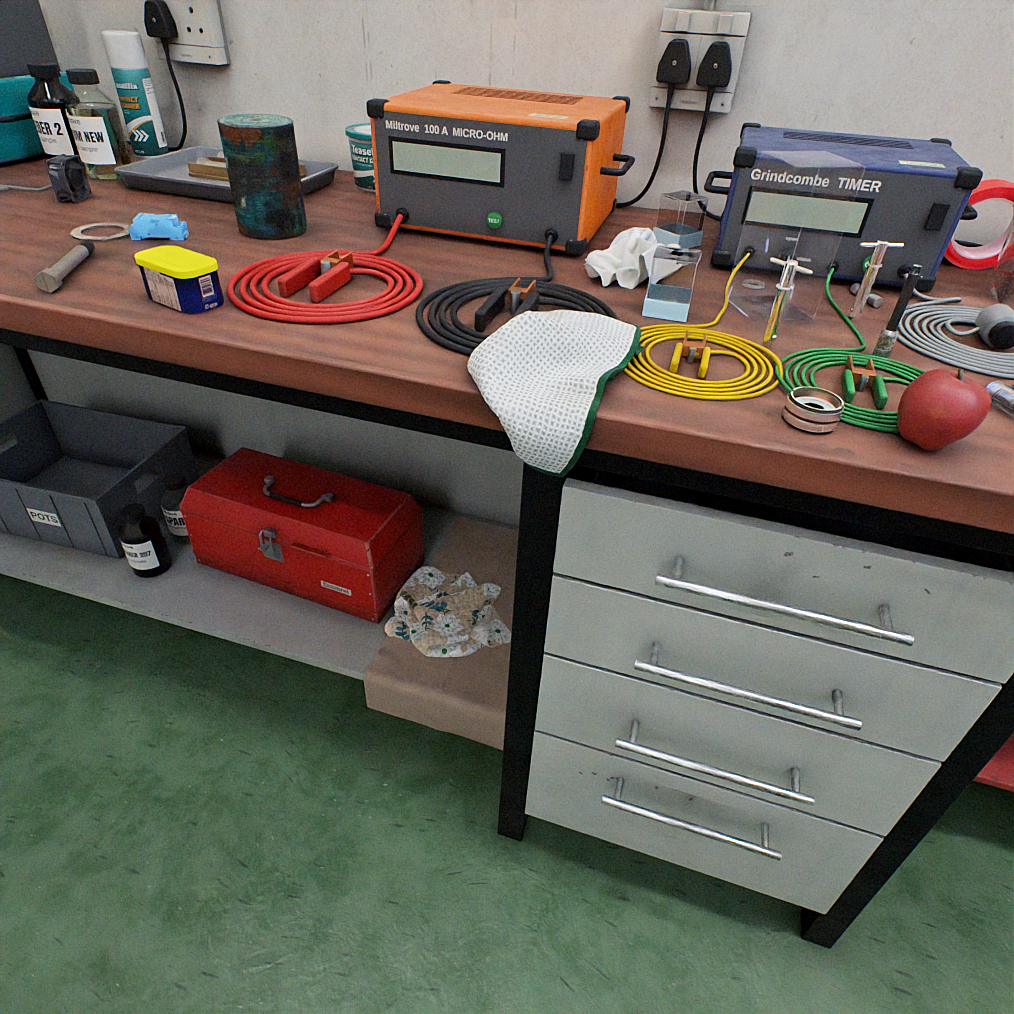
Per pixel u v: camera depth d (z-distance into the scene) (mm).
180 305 778
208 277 773
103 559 1519
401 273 894
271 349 719
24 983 1035
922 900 1178
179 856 1184
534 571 824
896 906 1168
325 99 1285
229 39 1277
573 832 1242
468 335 748
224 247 963
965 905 1175
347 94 1268
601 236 1077
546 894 1158
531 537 794
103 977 1044
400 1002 1031
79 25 1349
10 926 1093
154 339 754
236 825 1229
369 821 1243
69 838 1202
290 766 1322
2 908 1113
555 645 863
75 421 1722
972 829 1281
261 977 1050
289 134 943
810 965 1093
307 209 1127
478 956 1082
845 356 755
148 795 1267
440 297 832
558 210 952
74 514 1460
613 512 714
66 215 1044
